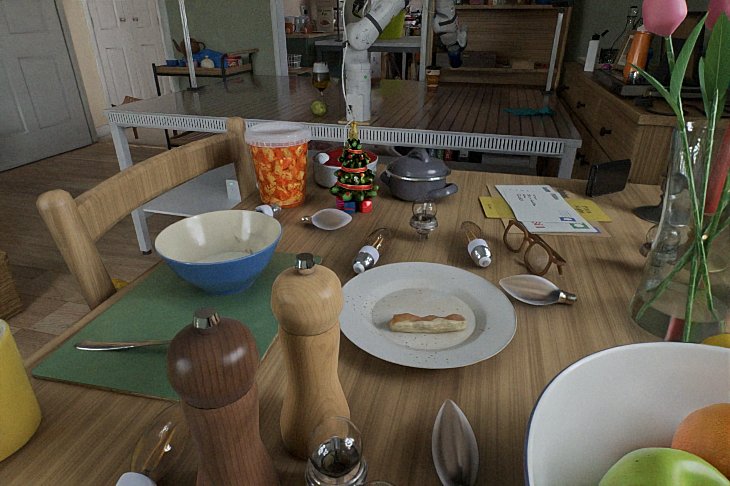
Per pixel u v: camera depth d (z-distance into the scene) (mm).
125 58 4635
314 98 2196
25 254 2261
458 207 838
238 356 253
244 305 548
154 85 5071
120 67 4578
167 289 580
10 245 2349
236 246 633
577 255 671
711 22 454
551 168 2716
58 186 3152
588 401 330
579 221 769
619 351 339
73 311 1827
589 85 1928
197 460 363
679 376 345
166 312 535
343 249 689
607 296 574
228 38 3421
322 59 4200
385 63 6077
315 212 817
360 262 607
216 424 262
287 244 704
